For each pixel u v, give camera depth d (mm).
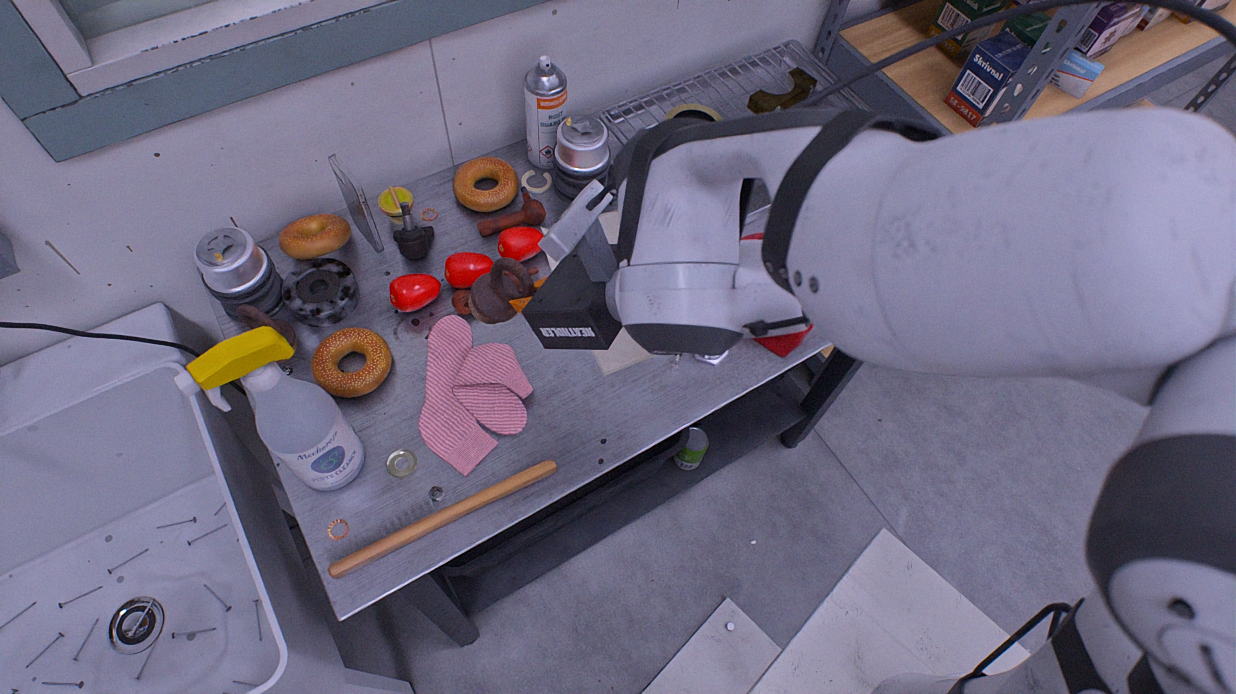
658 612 1656
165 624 1077
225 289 892
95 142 781
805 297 344
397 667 1564
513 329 974
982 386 2018
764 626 1653
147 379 962
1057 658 485
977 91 1201
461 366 922
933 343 284
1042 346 248
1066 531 1811
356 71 903
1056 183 229
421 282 950
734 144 422
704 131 453
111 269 931
